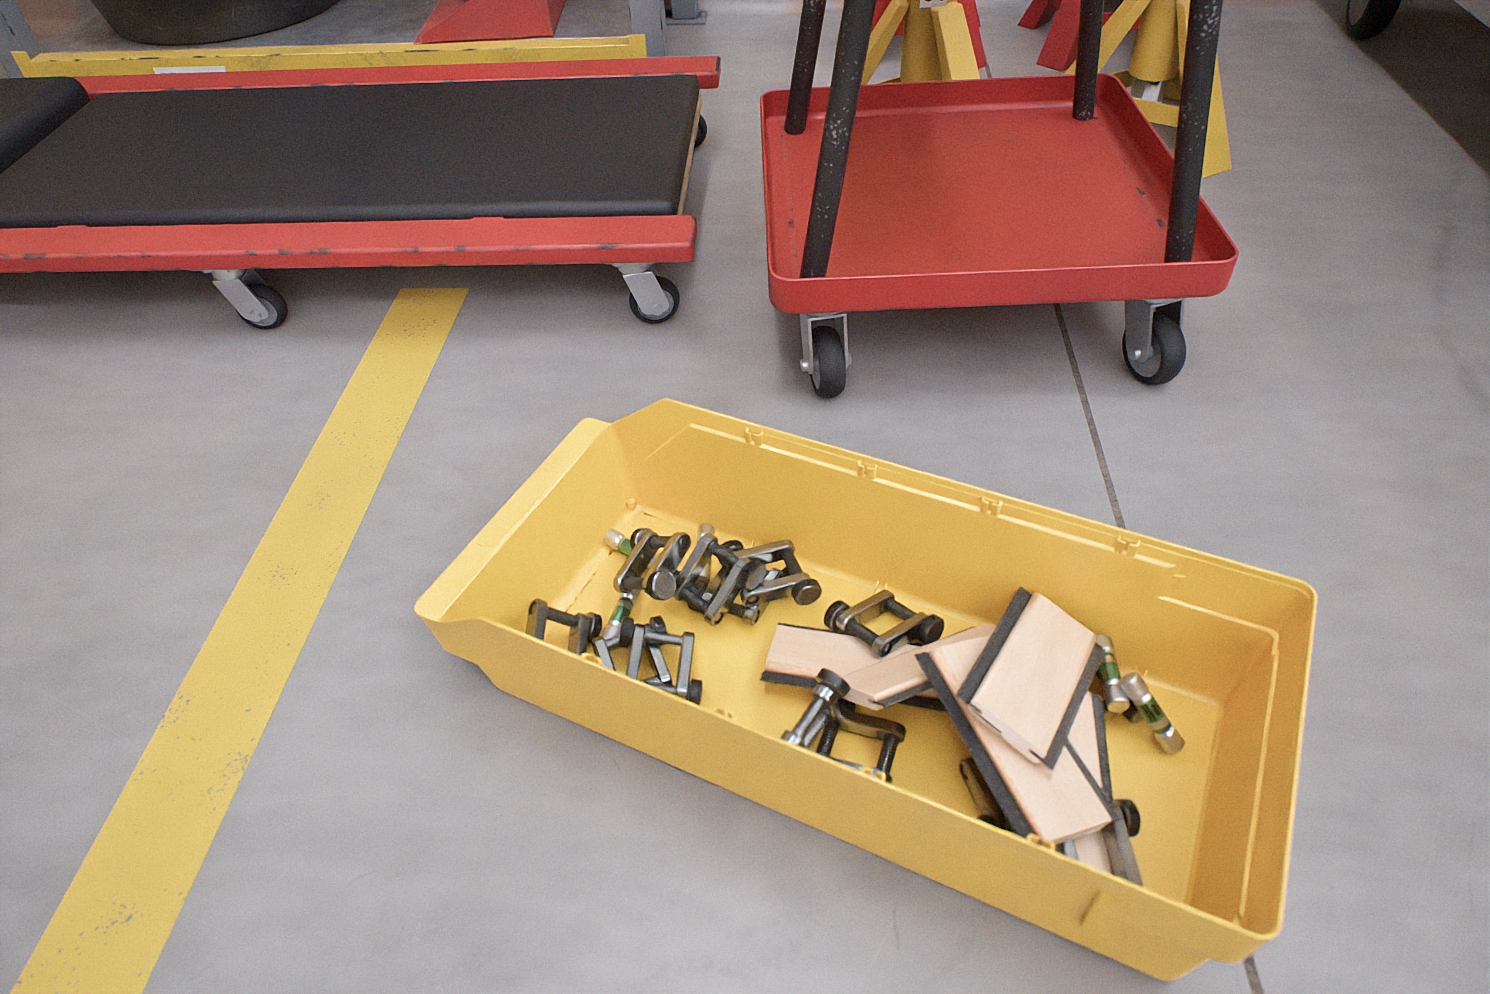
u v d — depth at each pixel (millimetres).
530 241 886
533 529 683
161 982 539
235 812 611
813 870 565
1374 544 717
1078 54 959
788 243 864
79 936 560
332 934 553
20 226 968
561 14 1317
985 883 521
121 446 872
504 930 550
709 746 559
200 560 767
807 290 772
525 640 560
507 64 1190
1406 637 658
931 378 881
